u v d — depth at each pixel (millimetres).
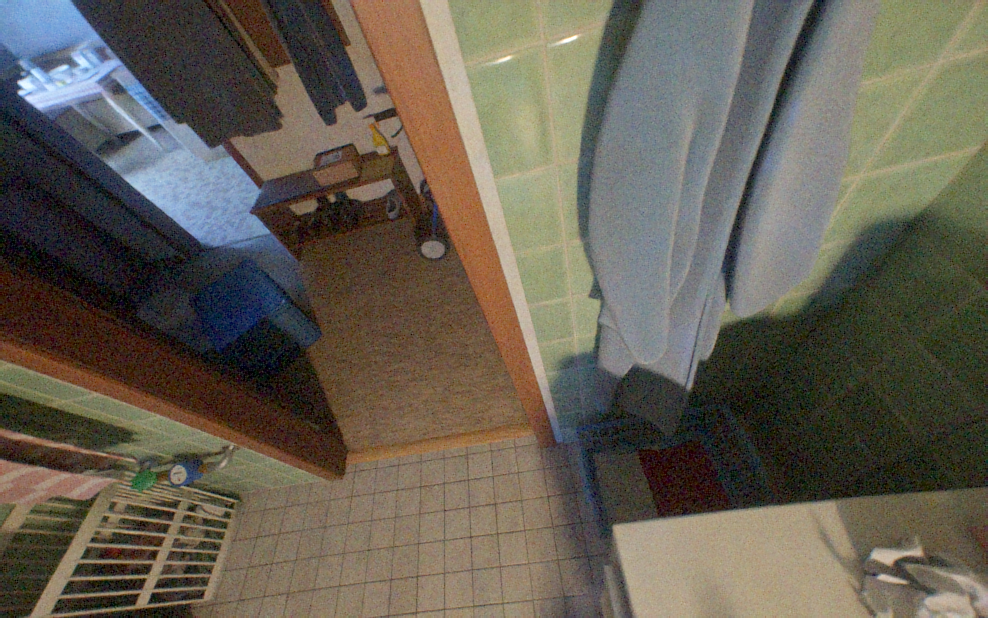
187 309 2142
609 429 1327
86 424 1033
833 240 703
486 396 1714
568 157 523
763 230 466
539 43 414
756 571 527
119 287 2700
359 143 2356
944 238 644
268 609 1407
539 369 1019
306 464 1435
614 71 441
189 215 3433
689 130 394
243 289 2066
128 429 1082
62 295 829
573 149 514
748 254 485
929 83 492
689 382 754
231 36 1697
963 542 506
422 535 1432
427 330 2017
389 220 2462
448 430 1659
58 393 898
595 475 1416
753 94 357
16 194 2307
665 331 615
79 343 827
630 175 427
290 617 1375
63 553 1338
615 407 1259
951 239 635
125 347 907
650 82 358
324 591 1397
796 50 374
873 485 903
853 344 864
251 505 1659
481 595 1282
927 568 470
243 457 1342
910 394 760
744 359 1061
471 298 2080
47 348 779
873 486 904
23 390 875
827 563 518
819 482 1092
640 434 1380
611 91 390
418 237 2499
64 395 907
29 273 789
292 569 1467
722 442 1303
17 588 1230
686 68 346
